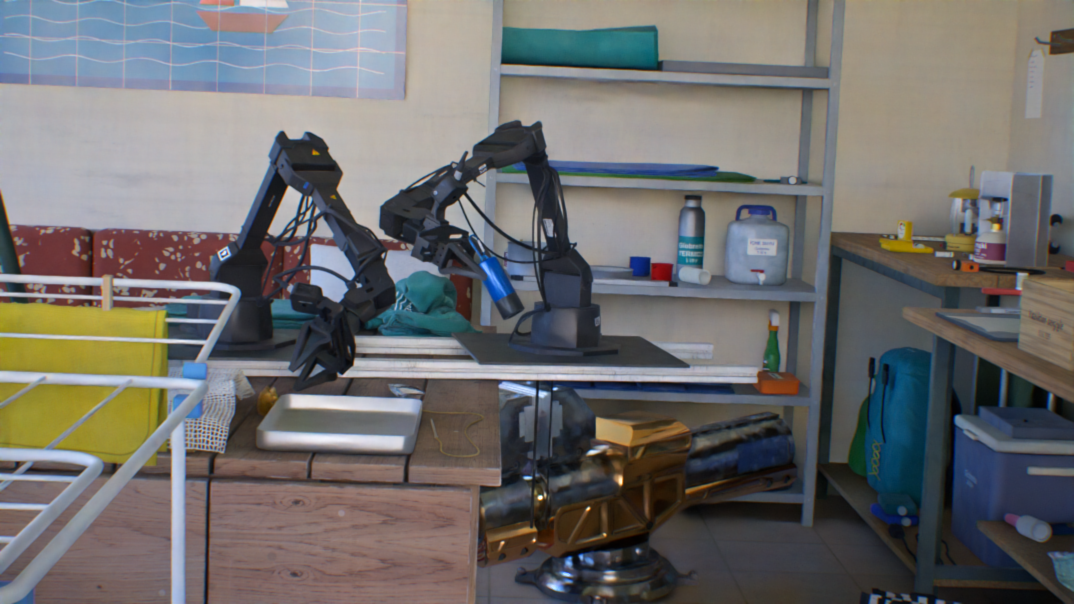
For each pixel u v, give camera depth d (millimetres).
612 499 4233
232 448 2287
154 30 5376
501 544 4036
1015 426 4278
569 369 2992
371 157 5445
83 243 5315
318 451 2281
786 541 4956
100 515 2200
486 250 2741
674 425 4327
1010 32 5448
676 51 5430
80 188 5434
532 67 4976
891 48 5445
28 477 1256
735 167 5476
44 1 5358
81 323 1964
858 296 5533
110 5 5364
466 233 2792
